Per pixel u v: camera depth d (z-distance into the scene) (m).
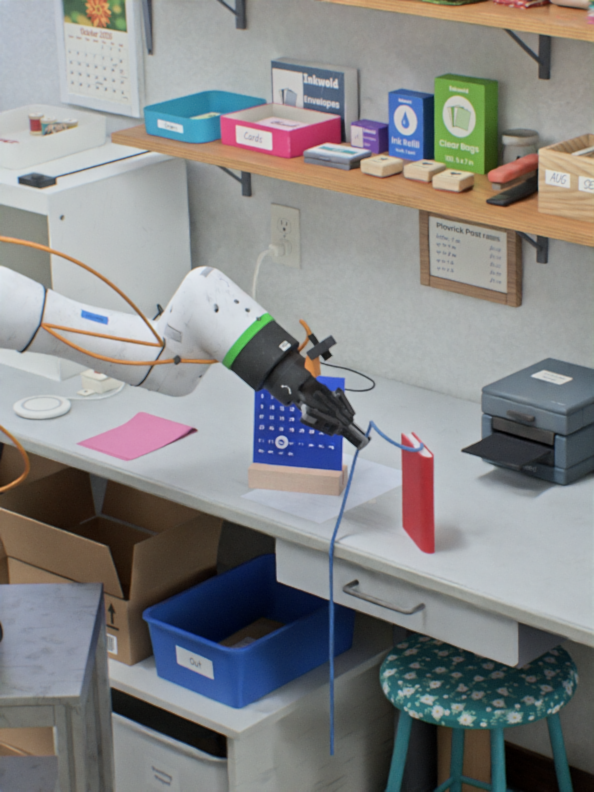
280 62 3.991
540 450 3.600
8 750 4.269
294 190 4.119
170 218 4.218
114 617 3.974
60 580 4.042
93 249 4.085
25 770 3.756
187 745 3.926
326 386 3.449
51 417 3.924
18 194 4.024
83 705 3.439
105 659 3.769
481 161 3.734
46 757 3.795
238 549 4.495
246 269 4.258
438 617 3.347
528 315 3.842
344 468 3.605
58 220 4.005
